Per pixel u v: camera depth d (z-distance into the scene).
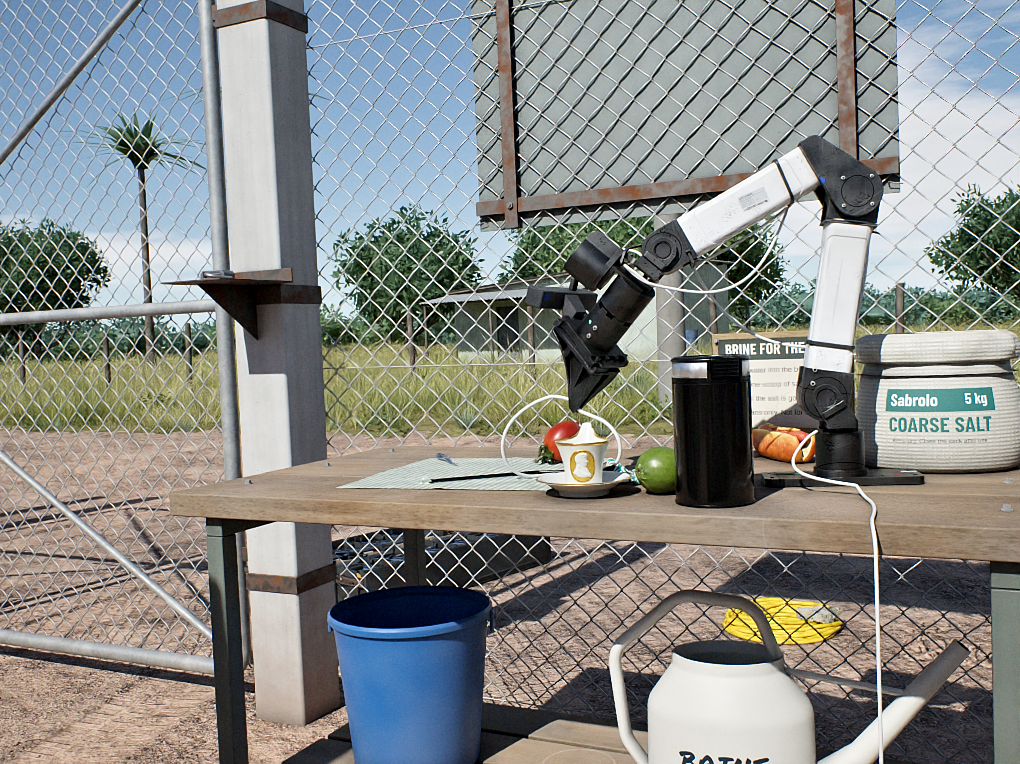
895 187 1.906
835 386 1.300
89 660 3.004
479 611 1.719
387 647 1.542
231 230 2.418
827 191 1.278
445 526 1.296
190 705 2.588
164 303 2.614
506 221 2.248
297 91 2.432
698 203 2.075
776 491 1.285
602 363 1.379
